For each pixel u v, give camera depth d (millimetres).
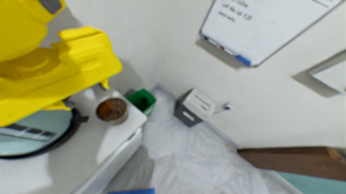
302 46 530
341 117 610
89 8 384
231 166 1259
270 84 722
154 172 968
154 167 992
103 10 424
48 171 244
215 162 1223
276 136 957
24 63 108
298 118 751
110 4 430
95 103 379
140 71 971
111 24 485
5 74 100
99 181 406
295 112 739
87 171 266
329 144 737
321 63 527
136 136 434
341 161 678
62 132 271
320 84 576
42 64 112
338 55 480
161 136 1200
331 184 920
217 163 1224
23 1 79
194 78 1117
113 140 327
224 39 710
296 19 483
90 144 301
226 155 1329
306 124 745
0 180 216
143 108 1343
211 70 932
